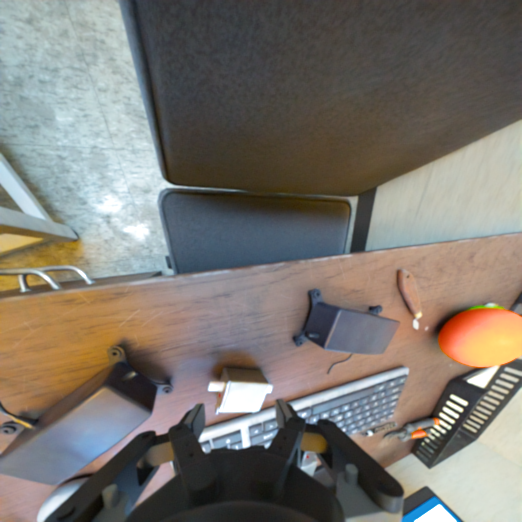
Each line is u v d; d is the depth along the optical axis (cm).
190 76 13.6
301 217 41.4
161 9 10.3
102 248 65.3
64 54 46.5
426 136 22.4
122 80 51.2
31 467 13.1
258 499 6.9
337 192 37.0
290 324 21.7
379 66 14.0
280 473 7.1
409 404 45.2
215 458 9.2
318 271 19.8
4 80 45.3
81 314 14.3
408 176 69.2
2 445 16.5
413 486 58.7
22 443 12.2
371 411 35.0
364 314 17.9
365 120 19.3
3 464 12.4
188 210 34.3
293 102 16.1
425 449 58.2
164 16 10.6
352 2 10.2
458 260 27.1
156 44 12.0
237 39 11.5
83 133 52.9
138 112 54.6
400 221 75.3
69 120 51.1
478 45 13.3
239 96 15.3
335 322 17.5
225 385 19.0
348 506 7.2
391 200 76.4
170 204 33.3
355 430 35.4
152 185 62.6
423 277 26.1
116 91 51.6
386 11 10.8
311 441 11.9
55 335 14.3
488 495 55.0
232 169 25.9
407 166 28.4
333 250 47.7
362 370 31.3
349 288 22.3
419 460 61.3
